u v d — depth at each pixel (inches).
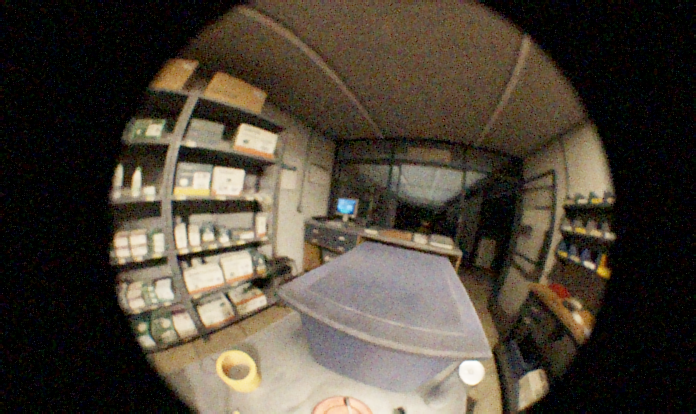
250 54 14.02
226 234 33.11
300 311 7.14
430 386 6.94
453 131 57.85
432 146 83.80
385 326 6.60
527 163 43.66
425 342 5.30
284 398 4.65
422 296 9.60
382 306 8.28
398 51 20.44
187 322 15.27
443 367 5.21
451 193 244.77
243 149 32.74
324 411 3.91
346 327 6.28
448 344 4.90
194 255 30.85
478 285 91.69
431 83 31.02
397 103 48.39
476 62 13.68
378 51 21.68
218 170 27.31
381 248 21.43
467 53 12.20
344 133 87.25
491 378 15.72
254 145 35.68
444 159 73.52
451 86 28.80
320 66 27.54
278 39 12.44
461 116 43.36
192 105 10.45
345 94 46.08
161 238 12.33
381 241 82.50
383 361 6.53
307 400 5.19
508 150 49.14
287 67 26.39
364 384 7.92
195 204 30.30
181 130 11.25
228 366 4.80
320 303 7.90
